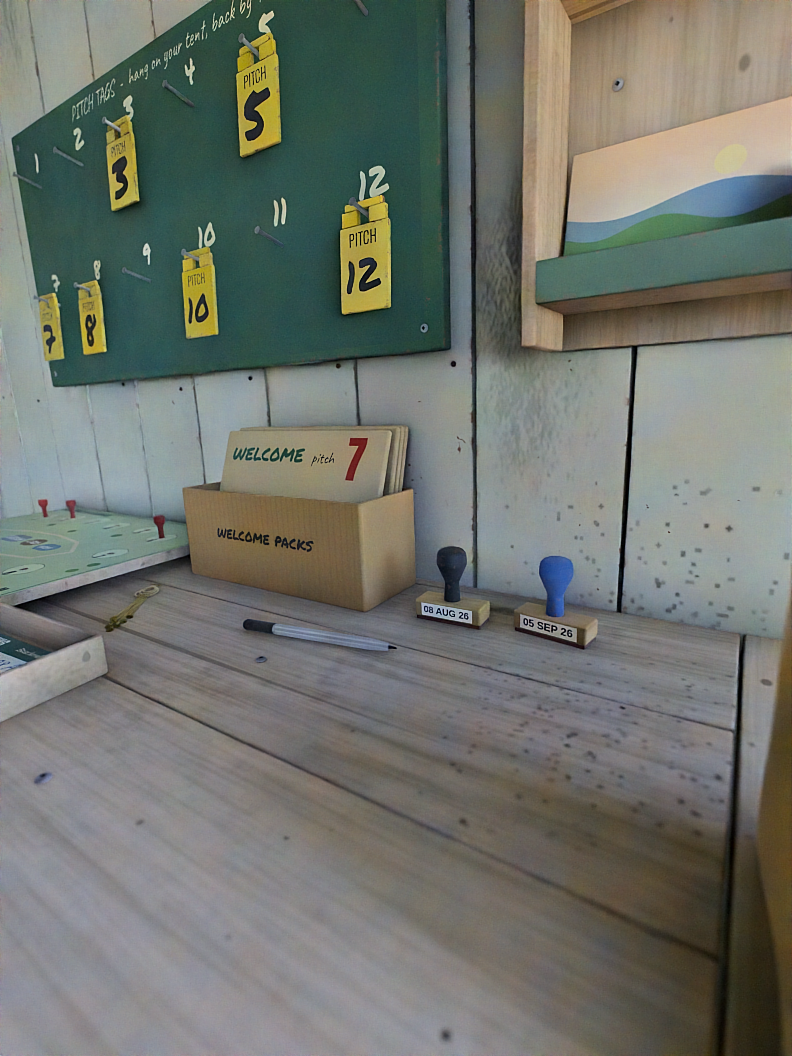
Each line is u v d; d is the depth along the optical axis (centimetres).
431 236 46.9
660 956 17.7
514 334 46.5
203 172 60.1
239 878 21.2
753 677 34.7
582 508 46.3
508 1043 15.4
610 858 21.6
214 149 58.5
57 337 80.0
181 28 57.7
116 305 74.0
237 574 56.7
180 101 59.8
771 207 33.0
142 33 63.7
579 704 32.5
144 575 61.2
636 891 20.1
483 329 47.9
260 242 57.6
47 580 52.7
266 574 54.1
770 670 35.5
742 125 34.2
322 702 33.7
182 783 26.8
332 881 20.9
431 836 22.9
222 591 54.9
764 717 30.4
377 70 46.5
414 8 43.6
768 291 35.5
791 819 16.9
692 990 16.6
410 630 43.8
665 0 35.4
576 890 20.3
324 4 47.9
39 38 74.8
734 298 36.6
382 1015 16.3
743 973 17.0
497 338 47.4
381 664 38.4
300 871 21.4
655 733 29.4
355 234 48.7
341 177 50.5
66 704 34.5
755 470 38.8
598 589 47.0
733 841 23.0
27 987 17.4
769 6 32.7
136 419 80.4
